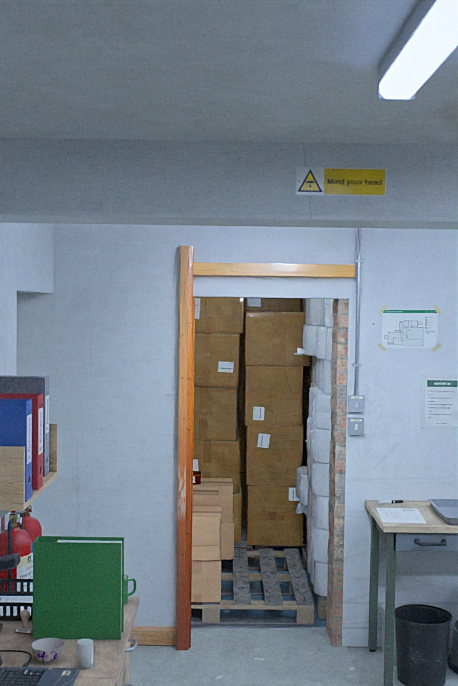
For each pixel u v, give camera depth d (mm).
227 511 5690
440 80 1773
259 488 6018
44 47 1583
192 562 4862
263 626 4872
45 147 2460
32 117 2183
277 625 4886
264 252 4520
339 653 4525
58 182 2464
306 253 4522
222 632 4793
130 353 4541
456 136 2347
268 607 4880
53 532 4583
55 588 2766
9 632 2827
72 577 2765
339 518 4590
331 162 2467
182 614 4526
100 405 4553
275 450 6007
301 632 4809
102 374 4545
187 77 1778
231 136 2391
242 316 6024
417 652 4093
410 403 4564
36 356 4538
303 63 1663
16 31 1492
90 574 2766
